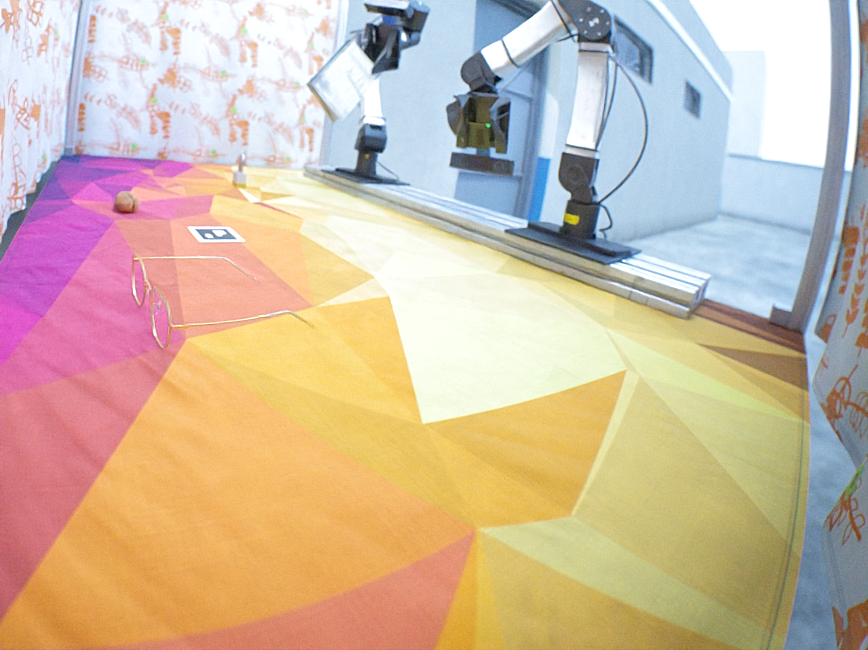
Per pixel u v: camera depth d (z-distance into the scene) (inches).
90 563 4.31
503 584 4.15
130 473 6.48
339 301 16.47
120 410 8.31
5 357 9.12
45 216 21.99
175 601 3.97
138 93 51.13
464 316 15.58
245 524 5.69
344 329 14.01
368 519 5.92
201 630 3.55
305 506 6.23
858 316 5.12
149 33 50.75
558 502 5.75
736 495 4.23
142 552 4.76
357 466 7.39
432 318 15.31
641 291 16.77
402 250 24.85
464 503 6.16
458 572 4.55
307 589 4.41
